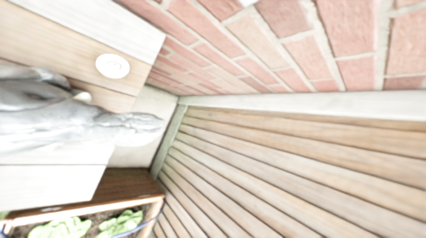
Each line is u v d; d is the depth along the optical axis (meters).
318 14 0.228
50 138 0.125
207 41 0.371
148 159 1.269
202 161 0.879
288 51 0.335
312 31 0.263
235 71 0.515
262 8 0.240
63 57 0.262
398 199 0.350
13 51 0.227
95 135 0.136
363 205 0.382
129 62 0.326
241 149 0.712
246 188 0.629
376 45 0.261
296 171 0.520
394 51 0.265
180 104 1.324
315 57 0.334
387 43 0.251
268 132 0.637
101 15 0.282
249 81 0.579
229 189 0.681
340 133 0.467
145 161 1.256
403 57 0.274
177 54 0.487
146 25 0.332
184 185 0.914
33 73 0.153
